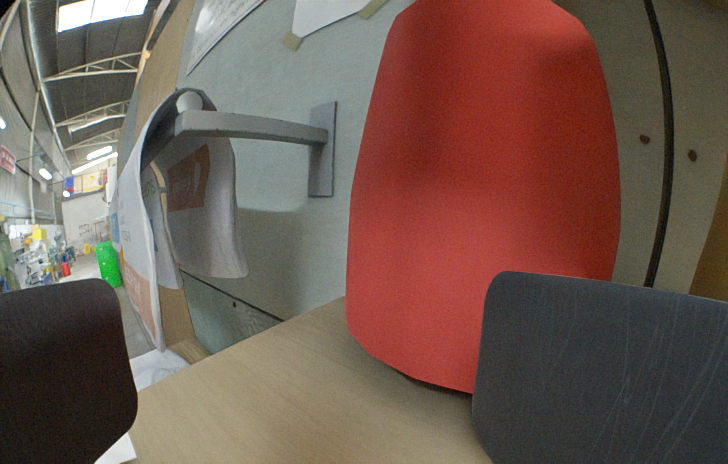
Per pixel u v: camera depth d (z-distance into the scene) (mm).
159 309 185
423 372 68
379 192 63
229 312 528
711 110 54
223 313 552
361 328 82
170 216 317
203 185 232
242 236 404
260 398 77
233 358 95
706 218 93
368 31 177
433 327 63
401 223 60
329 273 316
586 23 83
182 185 276
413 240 59
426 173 53
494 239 51
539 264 51
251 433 64
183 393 73
